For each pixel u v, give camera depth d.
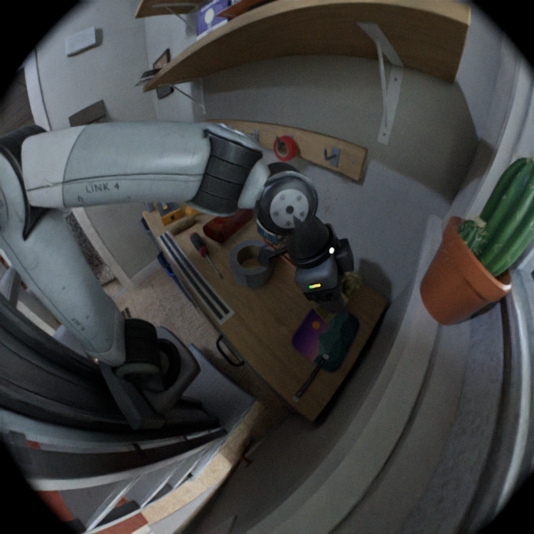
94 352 0.170
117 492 0.111
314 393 0.309
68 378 0.163
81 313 0.139
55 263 0.096
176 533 0.103
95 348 0.169
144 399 0.307
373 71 0.191
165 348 0.396
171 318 1.331
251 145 0.139
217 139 0.125
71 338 0.299
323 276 0.219
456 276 0.102
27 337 0.098
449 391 0.092
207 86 0.467
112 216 1.041
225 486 0.387
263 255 0.310
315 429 0.286
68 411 0.099
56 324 0.879
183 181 0.128
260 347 0.367
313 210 0.183
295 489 0.071
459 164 0.182
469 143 0.148
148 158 0.102
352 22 0.079
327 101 0.290
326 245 0.222
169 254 0.525
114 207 1.023
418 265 0.197
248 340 0.376
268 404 0.995
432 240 0.212
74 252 0.128
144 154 0.099
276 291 0.455
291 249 0.221
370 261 0.449
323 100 0.294
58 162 0.057
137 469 0.152
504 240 0.062
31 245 0.065
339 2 0.051
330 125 0.323
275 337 0.382
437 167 0.217
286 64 0.279
